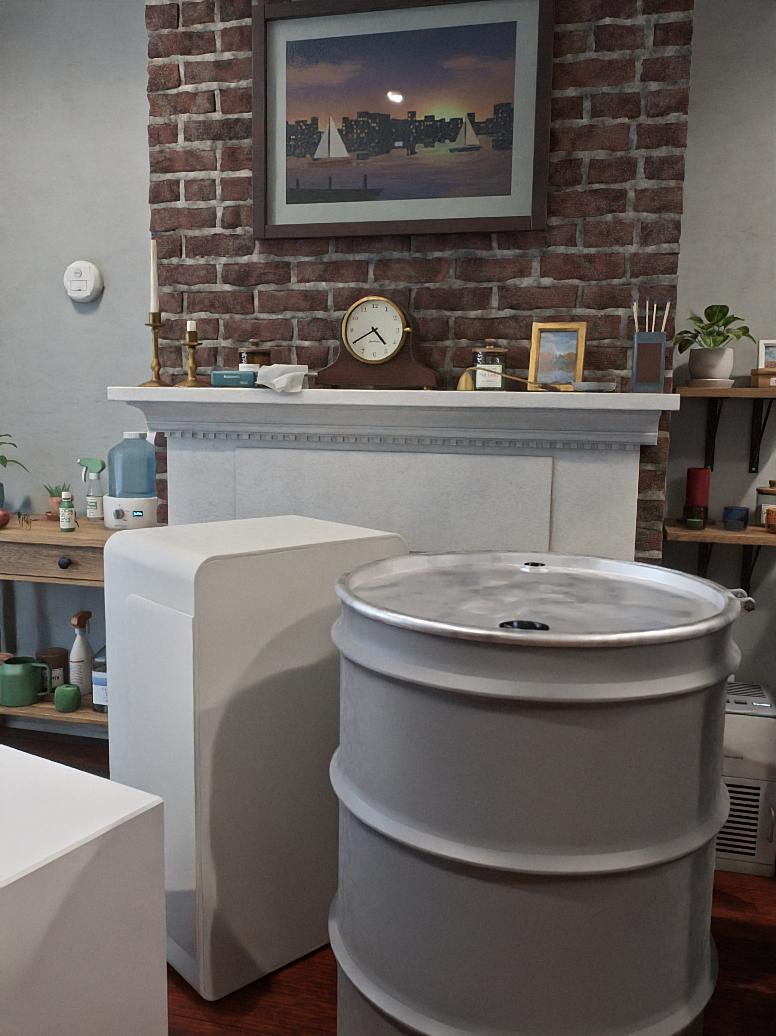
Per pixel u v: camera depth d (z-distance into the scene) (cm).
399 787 121.2
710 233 232.9
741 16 224.7
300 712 171.8
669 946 121.0
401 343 202.0
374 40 209.6
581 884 114.2
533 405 190.9
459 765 115.1
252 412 217.8
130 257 274.6
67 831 129.5
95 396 283.7
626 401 186.1
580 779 112.3
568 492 208.2
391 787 122.3
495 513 212.4
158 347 235.2
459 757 115.0
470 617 127.3
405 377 204.2
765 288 231.3
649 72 197.3
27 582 299.0
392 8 207.0
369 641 123.9
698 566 243.9
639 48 197.2
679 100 196.5
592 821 113.3
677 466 242.4
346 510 221.6
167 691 162.2
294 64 215.0
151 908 140.6
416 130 209.8
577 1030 117.2
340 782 135.1
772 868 214.7
